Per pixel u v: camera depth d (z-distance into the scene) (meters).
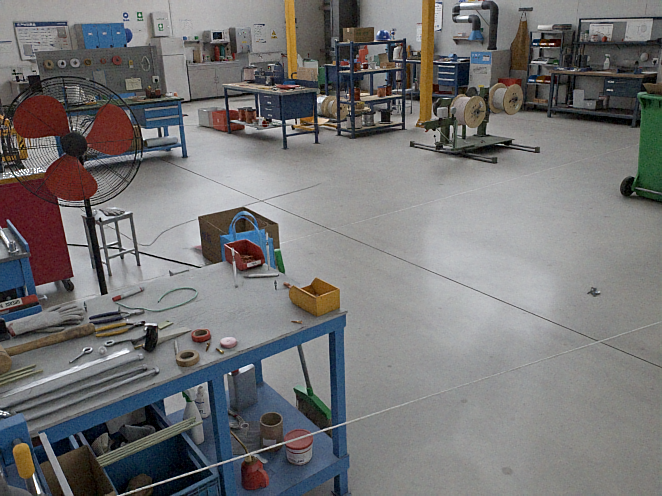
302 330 1.901
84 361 1.742
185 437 2.058
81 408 1.527
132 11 13.210
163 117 7.808
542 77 10.959
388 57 9.555
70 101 7.252
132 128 3.036
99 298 2.143
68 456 1.835
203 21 14.243
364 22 14.695
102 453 2.120
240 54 14.915
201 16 14.180
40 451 2.157
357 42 8.670
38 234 3.872
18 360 1.758
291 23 12.264
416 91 13.111
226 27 14.633
